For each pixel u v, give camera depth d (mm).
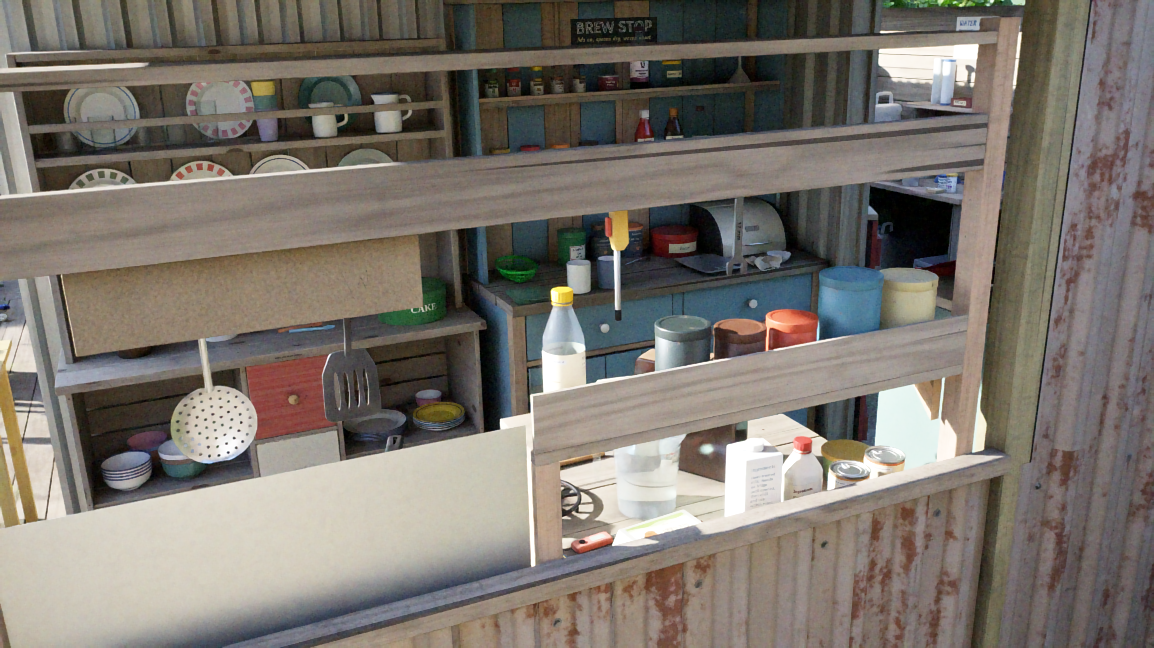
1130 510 2008
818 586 1696
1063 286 1744
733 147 1398
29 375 5192
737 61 3656
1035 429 1782
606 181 1331
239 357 2853
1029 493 1823
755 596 1641
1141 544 2016
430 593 1380
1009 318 1711
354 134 3048
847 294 1607
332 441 3049
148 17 2888
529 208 1295
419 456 1348
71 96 2791
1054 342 1775
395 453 1332
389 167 1204
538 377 3131
